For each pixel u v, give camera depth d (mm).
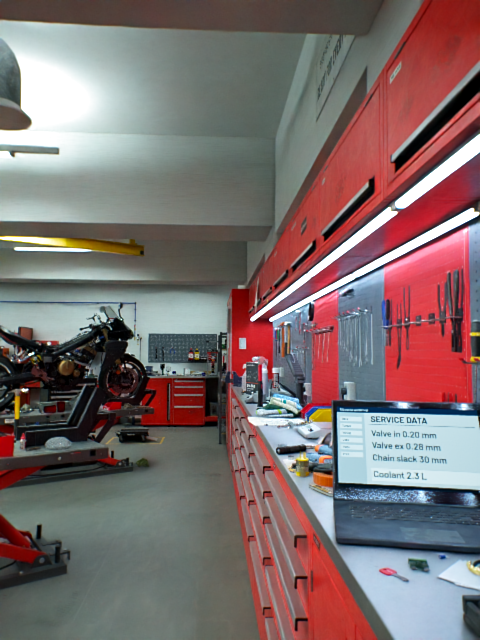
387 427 1266
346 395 2512
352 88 1973
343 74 2112
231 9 1604
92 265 7578
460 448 1222
